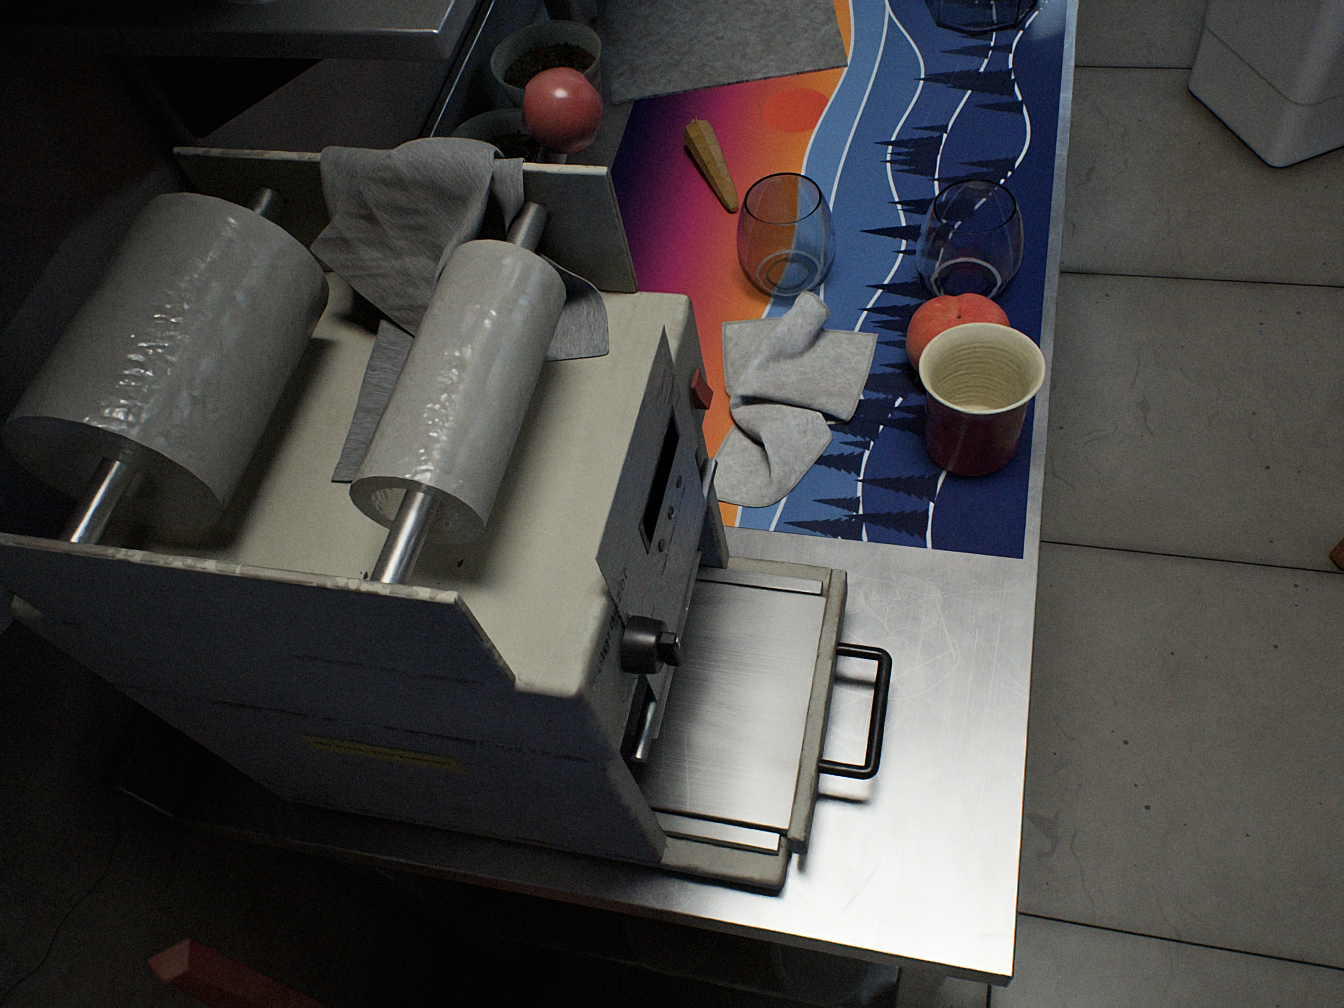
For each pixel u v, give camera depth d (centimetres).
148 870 87.8
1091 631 176.0
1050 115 116.1
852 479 96.0
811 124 120.4
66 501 75.4
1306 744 162.5
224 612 50.7
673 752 80.8
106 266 55.7
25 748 74.3
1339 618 171.8
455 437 49.3
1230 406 194.2
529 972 160.4
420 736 62.3
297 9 62.1
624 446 58.2
